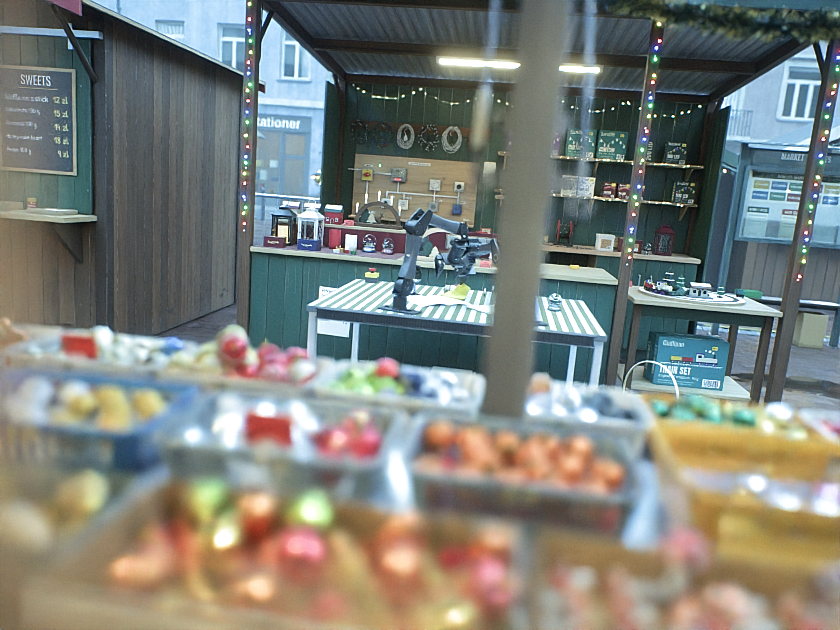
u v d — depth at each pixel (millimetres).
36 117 4309
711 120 5638
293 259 4132
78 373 886
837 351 6803
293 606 110
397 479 780
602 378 4018
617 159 5740
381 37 4915
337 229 4452
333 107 5880
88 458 721
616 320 3922
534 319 814
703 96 5716
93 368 1052
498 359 828
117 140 4477
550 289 3966
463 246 3110
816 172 3651
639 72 5339
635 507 651
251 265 4174
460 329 2874
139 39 4619
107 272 4492
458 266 3183
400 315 2926
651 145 5675
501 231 801
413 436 755
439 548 596
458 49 4870
